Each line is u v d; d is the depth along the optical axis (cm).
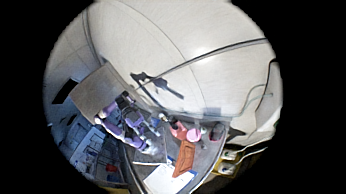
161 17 7.2
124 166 65.6
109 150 114.9
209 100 19.2
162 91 34.3
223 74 10.6
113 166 46.2
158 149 31.4
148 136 47.7
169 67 19.8
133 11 5.9
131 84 60.1
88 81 38.2
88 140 76.5
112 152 120.6
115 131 24.9
